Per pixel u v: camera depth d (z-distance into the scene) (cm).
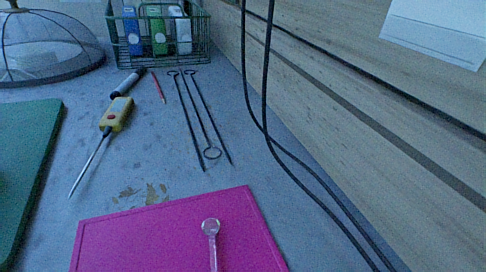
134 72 49.9
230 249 22.1
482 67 14.3
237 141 35.6
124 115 37.2
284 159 33.0
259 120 40.6
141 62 58.6
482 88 14.4
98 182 27.9
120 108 38.0
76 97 43.2
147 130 36.5
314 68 29.1
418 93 18.0
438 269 18.5
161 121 38.7
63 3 74.7
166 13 85.1
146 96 45.1
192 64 58.9
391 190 21.4
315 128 30.6
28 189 25.2
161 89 47.7
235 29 53.0
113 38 56.0
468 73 15.0
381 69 20.6
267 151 34.2
